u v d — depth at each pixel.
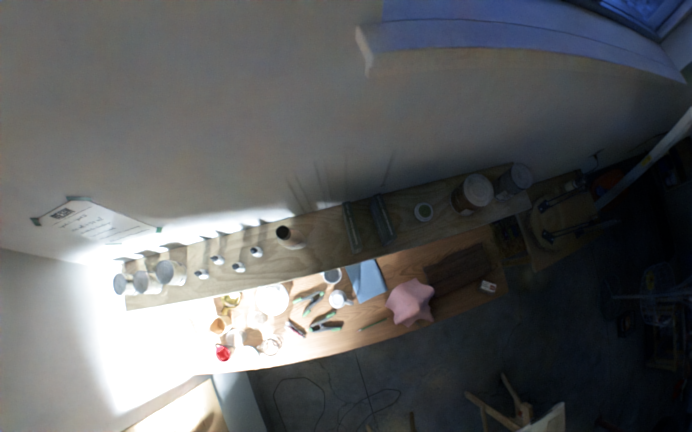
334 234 0.817
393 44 0.220
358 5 0.206
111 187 0.347
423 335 1.967
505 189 0.771
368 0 0.202
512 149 0.754
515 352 1.893
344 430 1.735
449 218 0.831
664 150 1.088
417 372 1.881
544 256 1.363
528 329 1.946
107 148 0.263
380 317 1.176
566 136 0.751
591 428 1.528
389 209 0.839
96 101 0.189
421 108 0.421
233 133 0.352
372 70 0.292
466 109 0.453
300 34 0.226
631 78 0.379
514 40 0.233
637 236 2.166
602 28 0.283
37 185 0.234
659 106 0.603
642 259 2.078
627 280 2.017
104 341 0.632
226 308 1.142
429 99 0.399
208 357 1.104
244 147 0.395
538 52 0.235
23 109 0.126
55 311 0.456
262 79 0.272
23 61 0.088
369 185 0.746
